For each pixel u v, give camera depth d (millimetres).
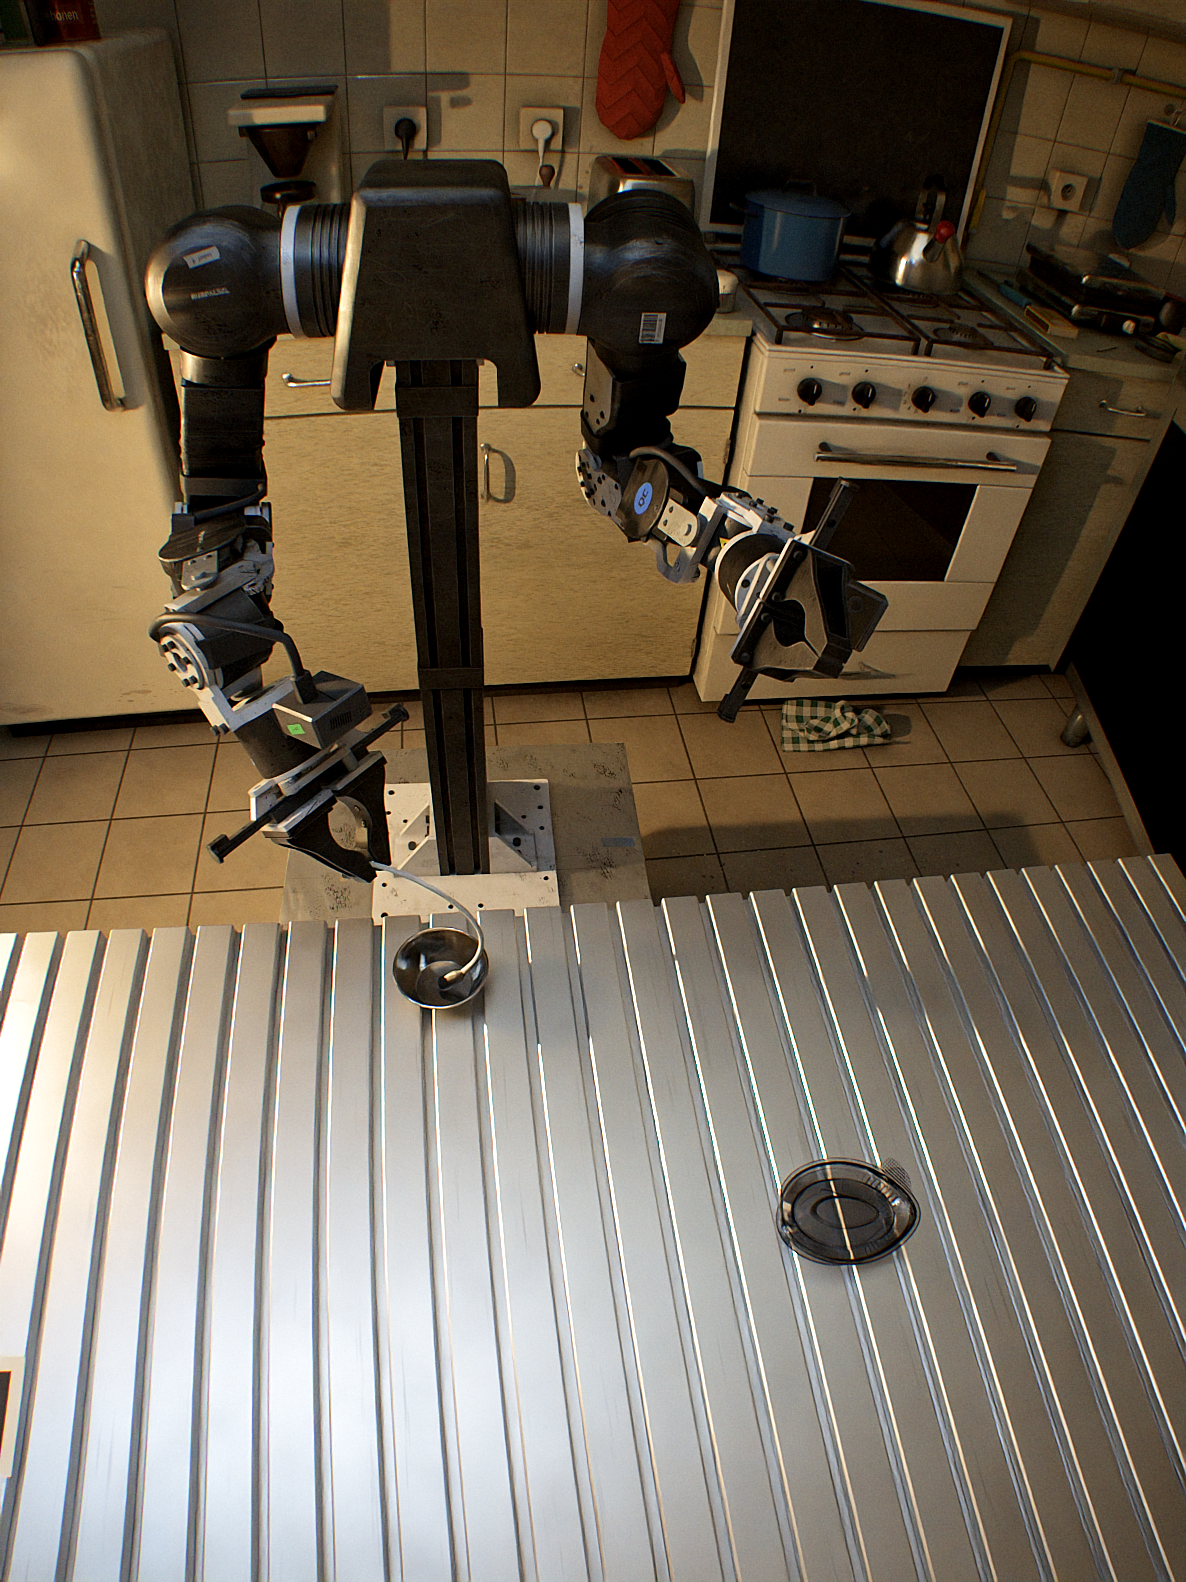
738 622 584
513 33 1400
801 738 2008
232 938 709
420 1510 450
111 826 1693
